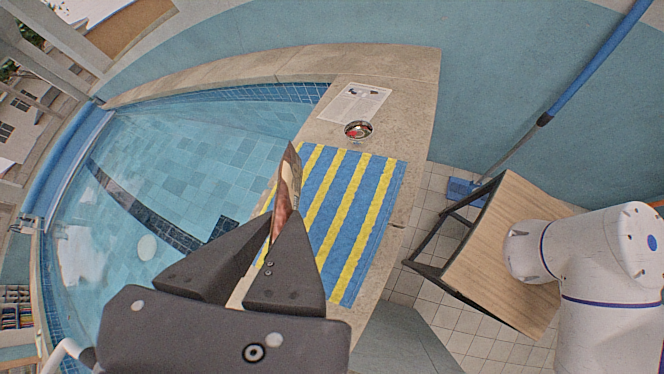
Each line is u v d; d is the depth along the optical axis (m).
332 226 0.315
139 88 1.250
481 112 0.645
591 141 0.427
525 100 0.479
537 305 0.291
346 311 0.260
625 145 0.326
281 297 0.071
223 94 0.808
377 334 0.472
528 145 0.659
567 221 0.224
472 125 0.739
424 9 0.359
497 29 0.318
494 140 0.753
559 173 0.684
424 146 0.339
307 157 0.381
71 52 0.813
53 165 1.391
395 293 0.944
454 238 0.982
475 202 0.995
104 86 1.508
